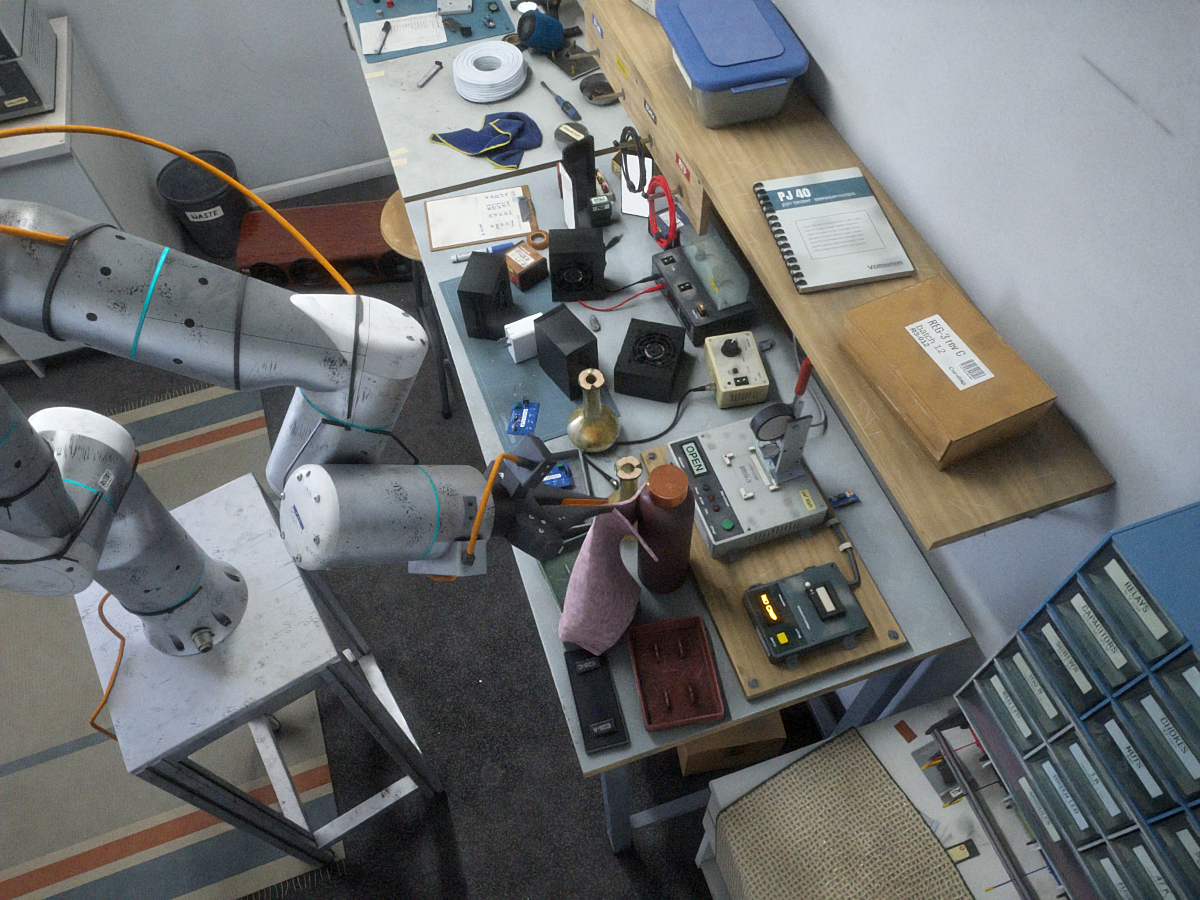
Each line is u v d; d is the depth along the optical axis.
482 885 1.911
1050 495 0.916
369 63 2.137
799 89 1.322
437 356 2.437
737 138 1.263
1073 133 0.845
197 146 2.955
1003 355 0.946
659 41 1.407
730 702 1.230
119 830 2.000
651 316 1.640
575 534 1.384
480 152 1.901
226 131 2.945
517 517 0.940
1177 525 0.737
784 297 1.087
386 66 2.127
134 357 0.753
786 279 1.104
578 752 1.199
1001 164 0.954
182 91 2.793
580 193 1.775
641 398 1.534
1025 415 0.916
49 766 2.086
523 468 0.922
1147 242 0.798
